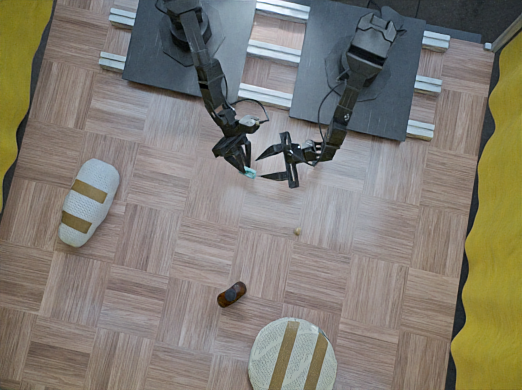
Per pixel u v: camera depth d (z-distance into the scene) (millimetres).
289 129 1856
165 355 1765
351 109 1497
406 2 2728
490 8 2722
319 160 1579
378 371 1757
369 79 1757
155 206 1825
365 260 1800
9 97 1739
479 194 1814
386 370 1757
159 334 1773
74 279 1796
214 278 1794
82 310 1783
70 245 1810
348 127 1809
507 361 1391
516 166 1570
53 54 1891
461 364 1694
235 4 1863
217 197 1828
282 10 1866
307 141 1602
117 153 1848
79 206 1708
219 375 1756
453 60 1884
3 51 1691
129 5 1912
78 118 1863
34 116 1864
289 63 1868
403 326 1774
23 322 1780
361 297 1785
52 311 1783
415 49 1841
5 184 2621
